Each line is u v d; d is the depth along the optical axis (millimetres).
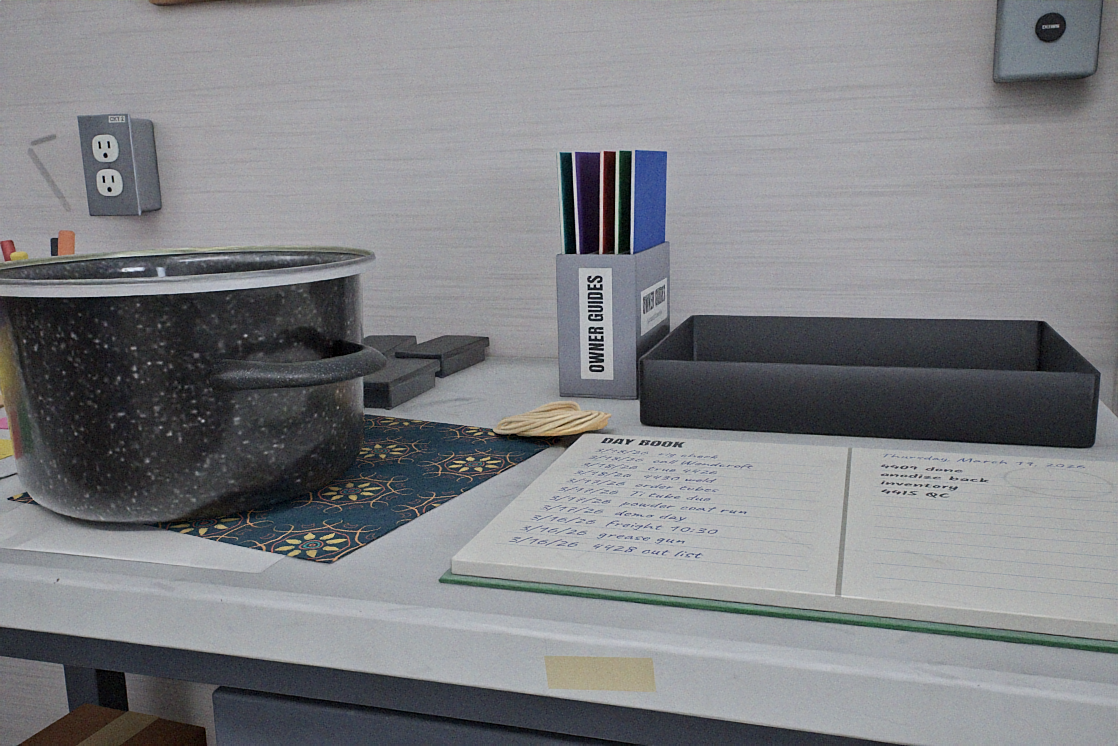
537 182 1082
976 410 726
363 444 692
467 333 1140
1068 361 803
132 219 1239
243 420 580
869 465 645
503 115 1078
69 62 1220
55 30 1217
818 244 1011
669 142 1033
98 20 1197
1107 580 463
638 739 505
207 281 546
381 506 623
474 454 732
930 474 624
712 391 780
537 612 470
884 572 477
